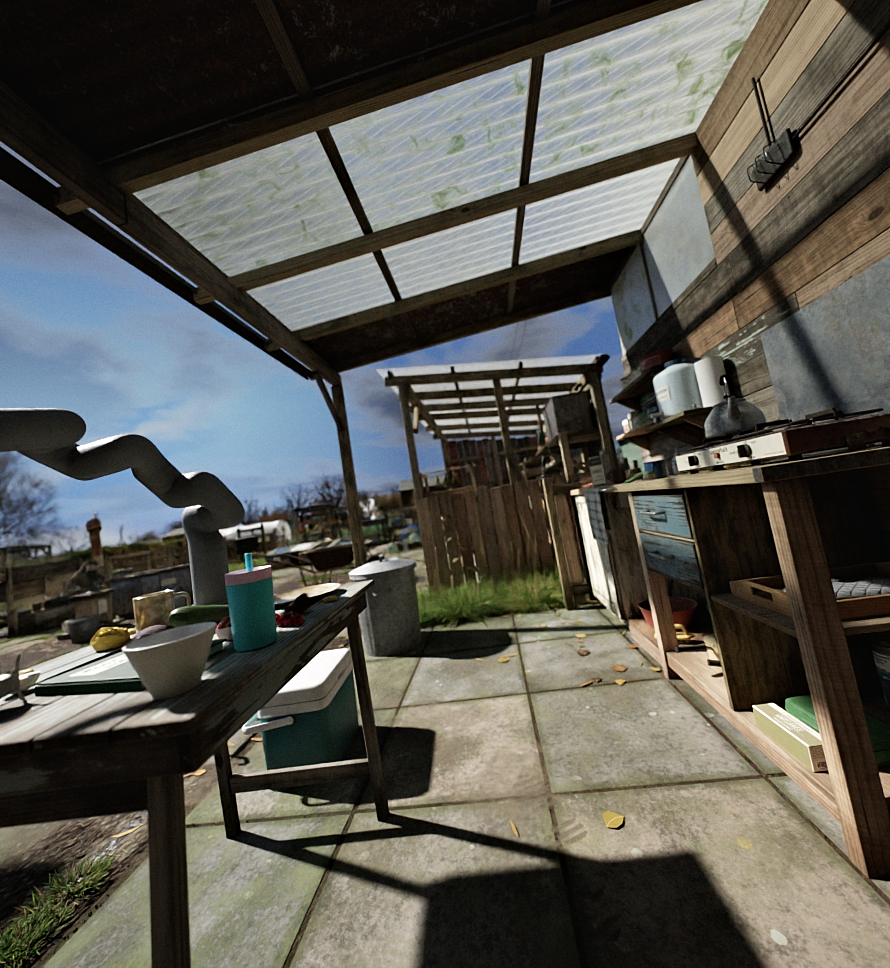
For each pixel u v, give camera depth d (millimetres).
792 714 1105
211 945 856
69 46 1014
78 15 965
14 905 1042
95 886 1044
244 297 1943
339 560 5117
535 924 797
